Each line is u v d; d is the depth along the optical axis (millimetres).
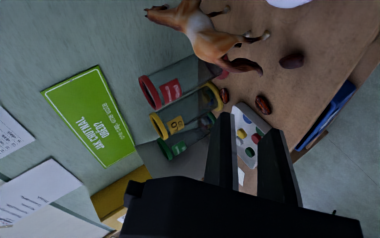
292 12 319
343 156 1344
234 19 434
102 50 448
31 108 432
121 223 891
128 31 455
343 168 1388
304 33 320
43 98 436
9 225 626
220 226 75
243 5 395
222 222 76
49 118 478
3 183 509
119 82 534
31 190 589
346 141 1274
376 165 1157
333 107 806
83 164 664
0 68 342
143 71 557
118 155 737
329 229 87
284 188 111
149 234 71
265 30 377
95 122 569
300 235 82
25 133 456
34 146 501
